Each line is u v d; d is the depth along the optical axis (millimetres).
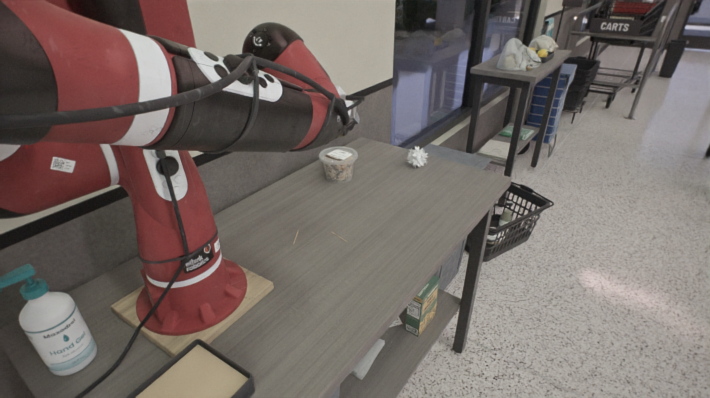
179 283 701
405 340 1378
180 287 706
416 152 1291
